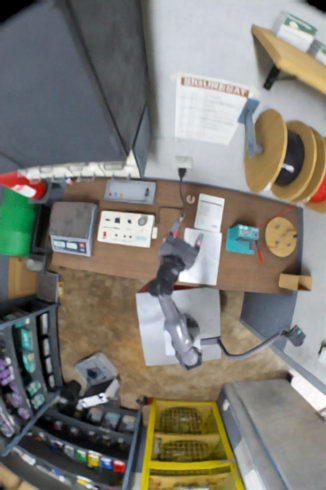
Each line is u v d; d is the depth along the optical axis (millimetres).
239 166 730
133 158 458
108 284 1862
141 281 1863
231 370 1822
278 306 1164
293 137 298
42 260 1574
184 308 1122
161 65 269
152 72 295
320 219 803
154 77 313
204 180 951
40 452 686
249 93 312
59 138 238
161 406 1768
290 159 315
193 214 1001
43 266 1555
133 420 1587
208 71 273
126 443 1244
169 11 95
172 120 500
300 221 1012
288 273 988
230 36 147
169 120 502
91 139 253
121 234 942
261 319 1377
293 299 999
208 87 327
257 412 1167
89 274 1866
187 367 495
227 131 505
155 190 1006
